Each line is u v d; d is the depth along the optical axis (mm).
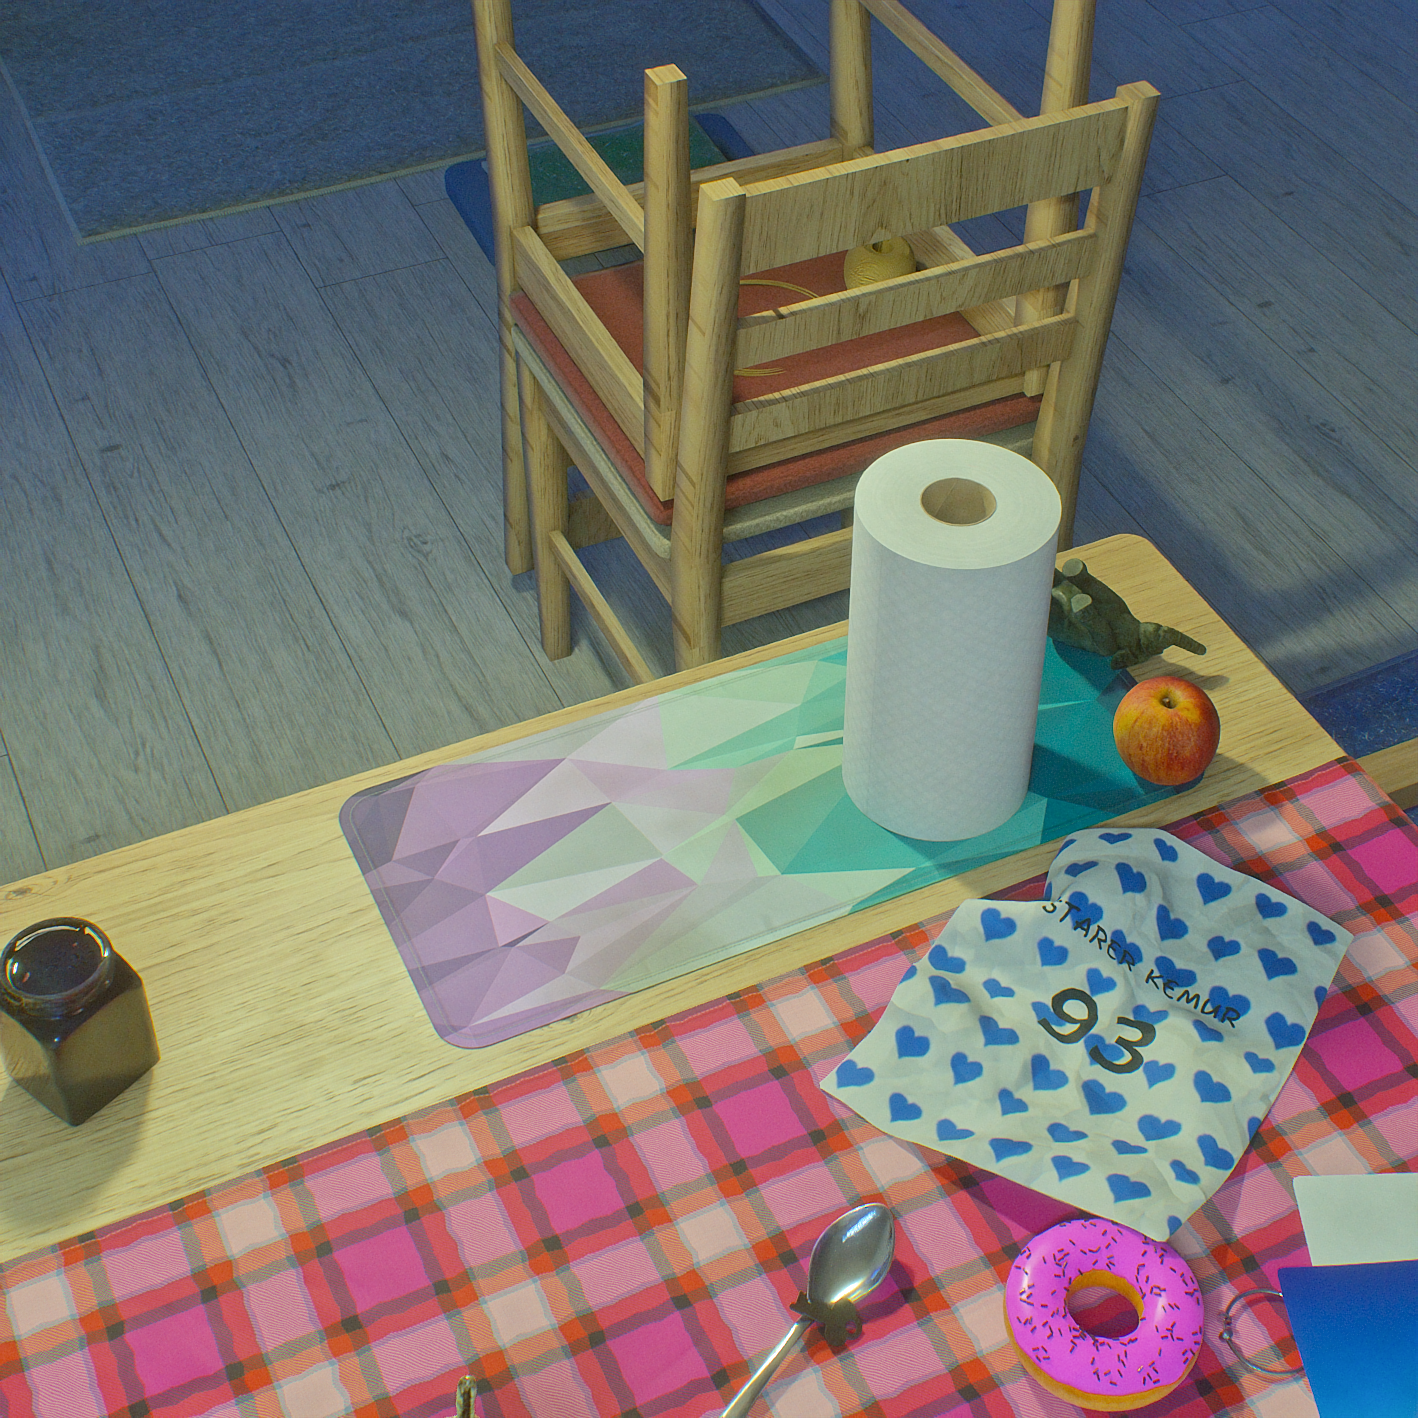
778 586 2246
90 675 2696
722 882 1486
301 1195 1303
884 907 1475
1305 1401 1221
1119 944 1431
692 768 1562
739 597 2230
